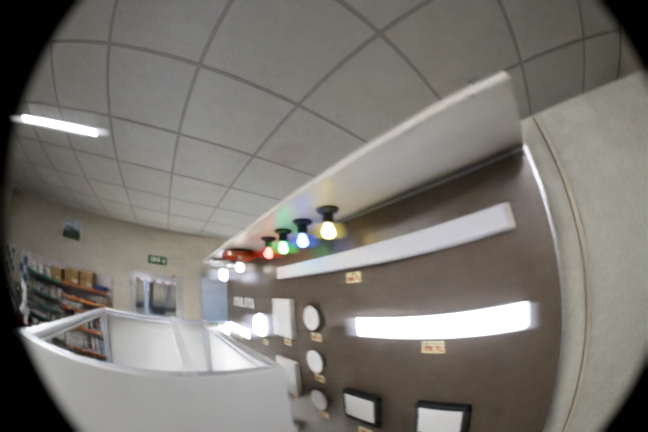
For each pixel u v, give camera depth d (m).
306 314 0.981
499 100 0.322
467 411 0.371
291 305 1.089
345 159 0.560
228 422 0.351
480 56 0.759
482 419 0.341
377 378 0.655
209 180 1.770
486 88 0.300
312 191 0.686
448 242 0.567
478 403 0.377
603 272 0.238
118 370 0.216
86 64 0.324
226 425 0.342
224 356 0.976
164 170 1.482
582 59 0.436
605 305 0.206
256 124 1.228
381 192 0.727
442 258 0.598
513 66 0.749
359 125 1.334
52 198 1.132
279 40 0.724
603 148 0.253
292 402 0.986
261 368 0.518
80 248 1.637
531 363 0.314
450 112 0.375
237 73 0.850
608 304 0.197
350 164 0.555
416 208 0.696
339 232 0.949
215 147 1.364
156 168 1.427
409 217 0.710
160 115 0.942
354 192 0.714
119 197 1.721
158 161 1.349
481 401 0.373
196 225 2.890
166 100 0.859
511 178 0.471
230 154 1.473
